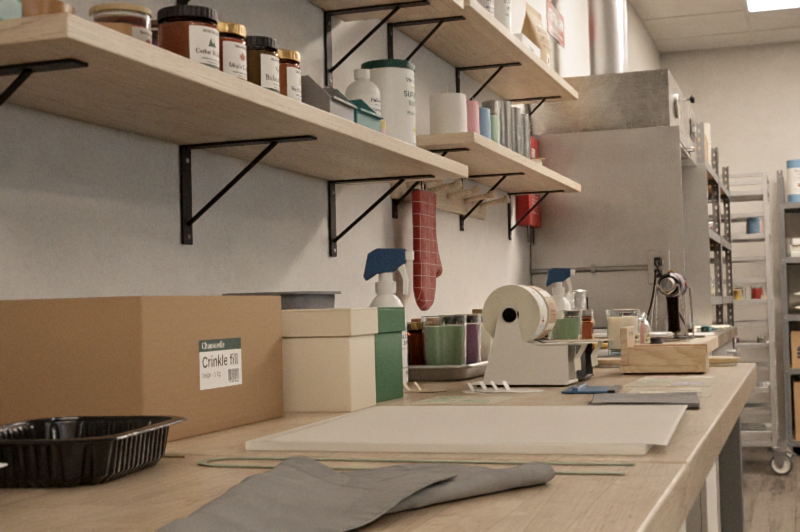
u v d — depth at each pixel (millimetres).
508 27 3189
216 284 1885
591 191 4007
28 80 1262
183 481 863
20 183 1418
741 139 8121
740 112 8127
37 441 826
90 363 1106
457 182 2882
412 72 2333
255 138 1737
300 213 2213
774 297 8027
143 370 1089
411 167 2154
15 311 1136
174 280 1759
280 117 1553
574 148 4029
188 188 1797
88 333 1108
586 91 4060
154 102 1416
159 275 1719
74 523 701
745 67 8123
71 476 838
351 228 2340
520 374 1754
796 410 7531
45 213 1463
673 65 8279
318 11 2332
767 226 6789
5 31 1093
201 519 617
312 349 1417
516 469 778
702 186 5028
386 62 2297
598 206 3998
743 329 8087
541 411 1253
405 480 809
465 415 1231
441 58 3136
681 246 3907
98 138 1581
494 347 1769
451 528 655
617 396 1427
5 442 829
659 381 1760
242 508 658
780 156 8036
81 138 1543
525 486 798
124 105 1431
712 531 3611
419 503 714
